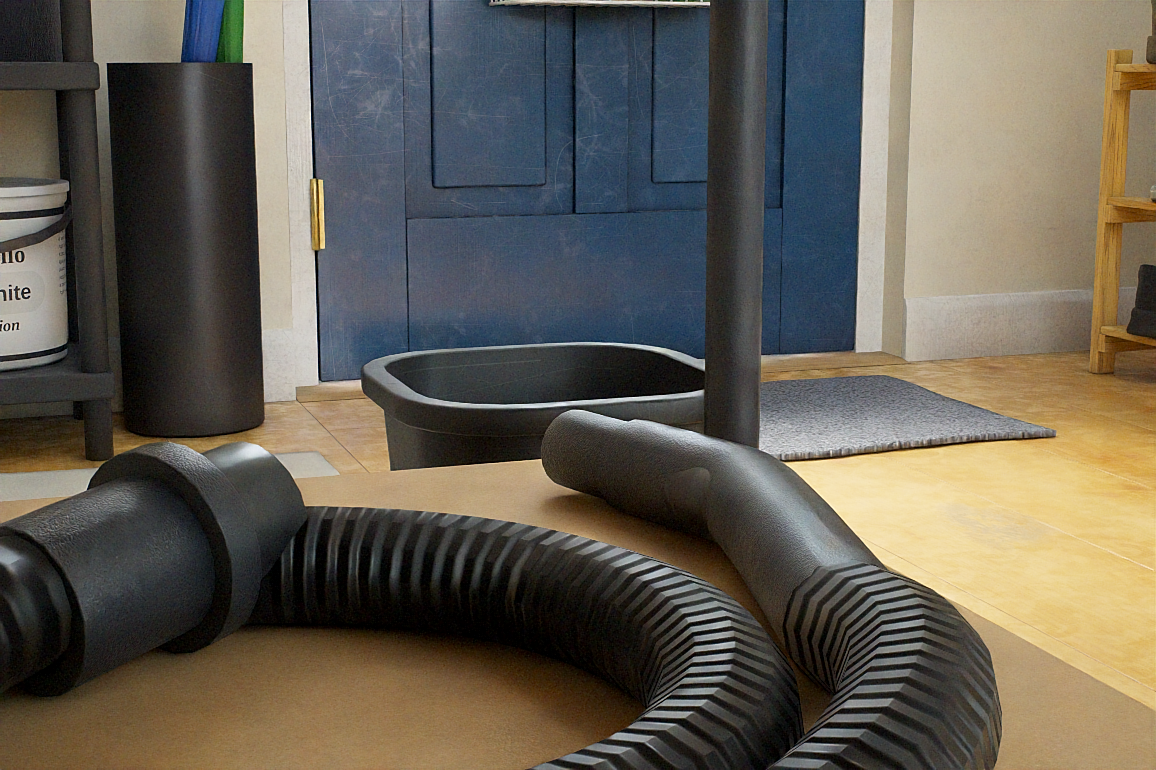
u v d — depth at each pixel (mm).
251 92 2030
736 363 744
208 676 483
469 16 2329
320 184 2287
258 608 513
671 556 602
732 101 723
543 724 448
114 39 2117
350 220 2318
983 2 2512
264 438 2027
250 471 507
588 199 2427
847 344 2607
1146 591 1432
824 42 2507
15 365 1905
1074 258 2643
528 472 728
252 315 2058
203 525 480
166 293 1994
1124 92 2388
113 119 1993
